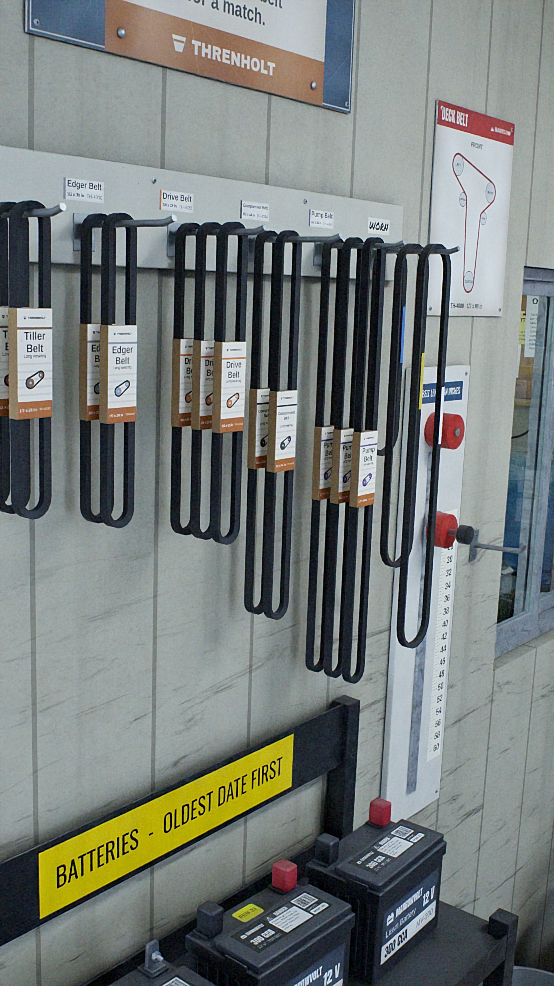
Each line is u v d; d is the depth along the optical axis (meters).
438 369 1.655
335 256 1.580
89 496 1.231
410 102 1.706
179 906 1.549
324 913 1.393
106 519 1.212
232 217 1.394
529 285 2.232
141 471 1.360
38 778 1.299
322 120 1.539
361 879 1.485
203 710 1.526
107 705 1.374
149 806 1.420
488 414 2.067
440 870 1.620
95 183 1.208
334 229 1.568
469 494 2.054
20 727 1.265
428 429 1.851
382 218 1.660
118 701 1.389
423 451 1.865
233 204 1.392
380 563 1.839
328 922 1.379
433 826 2.146
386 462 1.652
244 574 1.553
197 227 1.303
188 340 1.317
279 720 1.675
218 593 1.514
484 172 1.911
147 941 1.504
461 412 1.950
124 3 1.218
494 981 1.634
